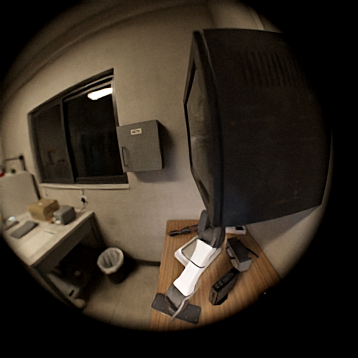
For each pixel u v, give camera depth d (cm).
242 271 37.0
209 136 23.6
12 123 118.3
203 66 20.3
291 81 16.6
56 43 84.9
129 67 77.5
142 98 79.7
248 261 35.9
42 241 58.4
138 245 102.4
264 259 38.2
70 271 79.1
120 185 95.3
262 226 47.4
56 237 65.0
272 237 38.5
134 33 71.9
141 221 96.3
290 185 20.1
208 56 19.8
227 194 23.3
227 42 18.1
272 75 17.5
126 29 72.1
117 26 72.6
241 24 36.8
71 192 107.4
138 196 92.6
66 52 84.5
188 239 65.5
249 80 18.8
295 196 20.1
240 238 56.4
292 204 20.4
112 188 93.7
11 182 85.8
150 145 72.6
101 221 105.6
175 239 67.3
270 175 20.9
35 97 100.2
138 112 81.8
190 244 57.4
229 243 47.6
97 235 105.0
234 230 61.3
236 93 19.9
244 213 23.2
